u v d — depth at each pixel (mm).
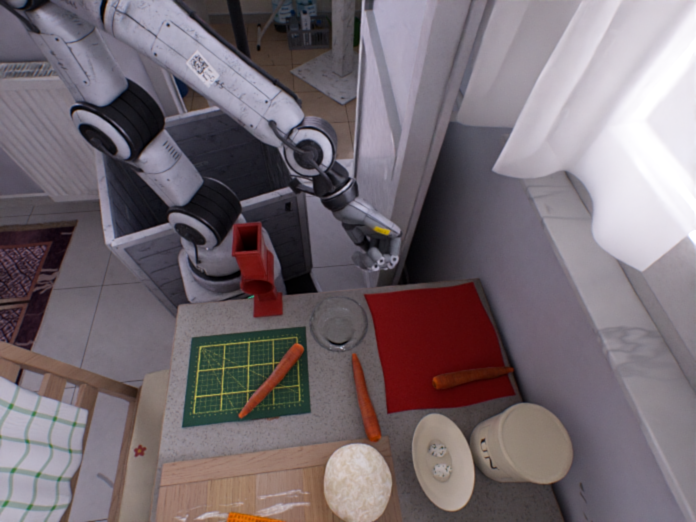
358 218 586
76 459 763
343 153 2158
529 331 718
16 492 631
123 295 1635
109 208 1033
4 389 641
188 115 1255
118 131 612
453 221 1060
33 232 1792
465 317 813
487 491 642
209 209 773
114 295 1634
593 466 573
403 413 706
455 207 1037
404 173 819
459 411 711
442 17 546
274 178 1519
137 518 838
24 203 1862
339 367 749
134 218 1253
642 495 486
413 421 699
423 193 864
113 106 602
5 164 1661
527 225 696
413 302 829
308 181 2018
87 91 571
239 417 691
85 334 1536
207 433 677
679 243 418
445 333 792
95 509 1222
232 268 909
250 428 684
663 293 442
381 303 825
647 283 463
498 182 789
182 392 714
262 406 702
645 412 420
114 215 1058
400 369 748
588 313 488
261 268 650
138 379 1447
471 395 725
